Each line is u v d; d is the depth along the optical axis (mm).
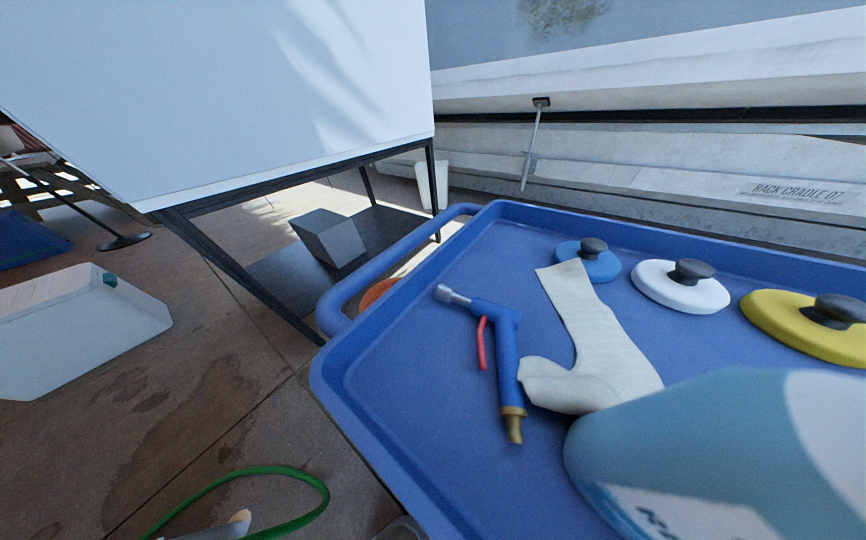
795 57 761
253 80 542
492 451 175
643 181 1428
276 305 820
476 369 228
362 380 225
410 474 137
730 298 284
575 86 1135
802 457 53
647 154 1365
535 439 179
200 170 520
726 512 64
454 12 1198
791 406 60
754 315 250
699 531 75
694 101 1106
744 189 1199
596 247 310
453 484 161
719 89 982
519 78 1241
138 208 467
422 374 227
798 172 1088
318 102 680
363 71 764
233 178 579
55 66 348
